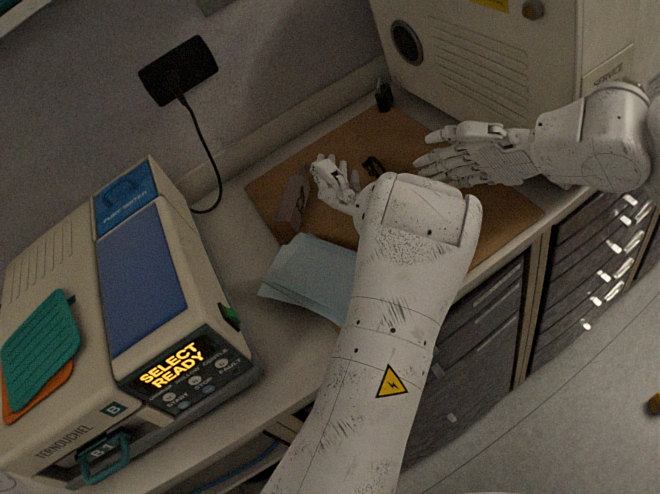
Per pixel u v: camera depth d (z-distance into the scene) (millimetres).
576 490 1021
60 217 778
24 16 396
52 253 668
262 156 908
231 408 578
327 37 820
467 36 554
